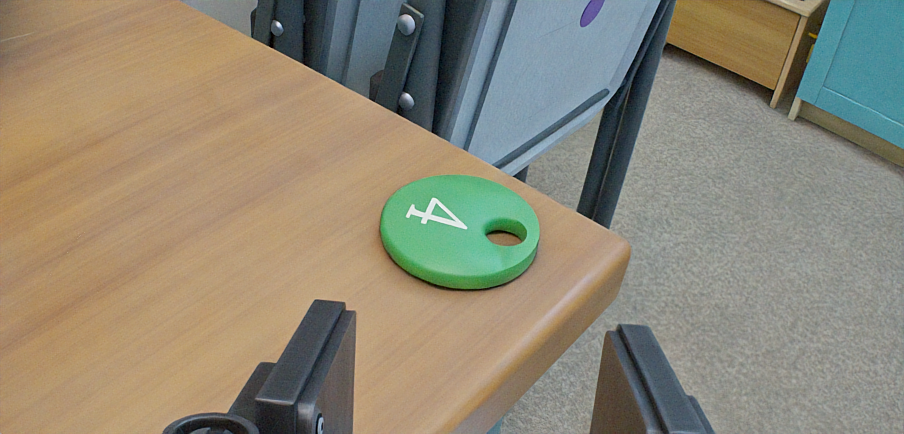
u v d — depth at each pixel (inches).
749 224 60.78
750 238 59.38
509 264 8.86
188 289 8.48
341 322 4.82
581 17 23.94
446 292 8.81
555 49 23.99
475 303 8.72
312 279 8.78
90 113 11.02
